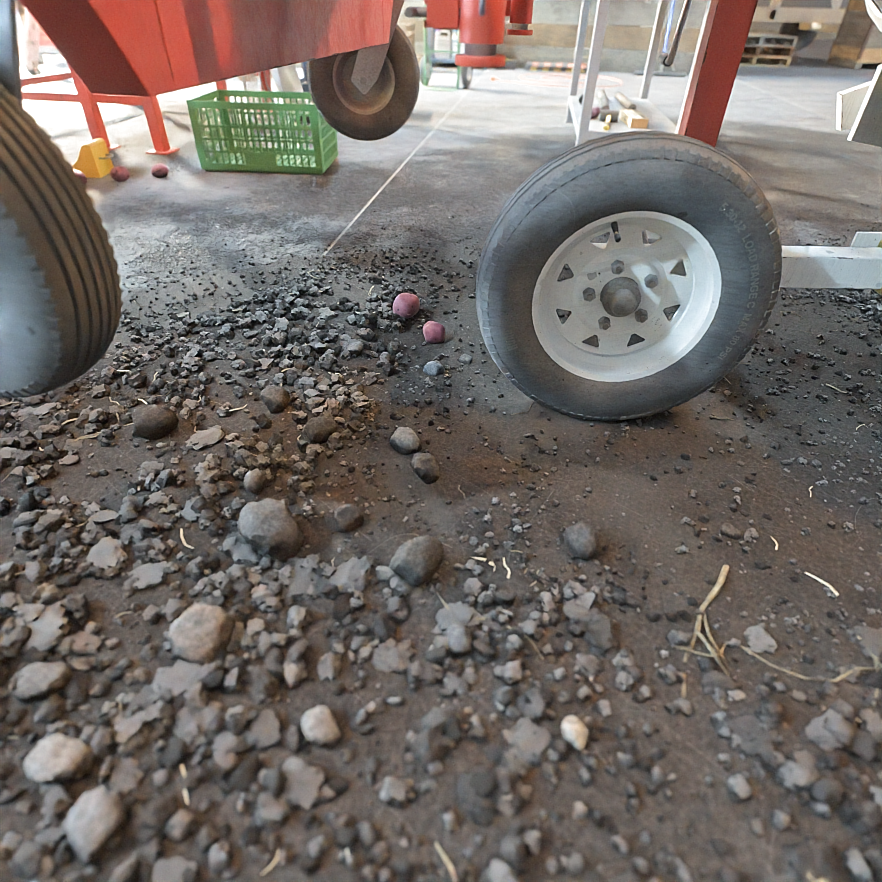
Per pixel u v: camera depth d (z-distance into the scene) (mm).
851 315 1581
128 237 1973
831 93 5900
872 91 1491
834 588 835
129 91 742
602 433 1119
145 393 1178
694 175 845
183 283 1654
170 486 948
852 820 584
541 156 3163
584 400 1106
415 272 1751
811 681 715
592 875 550
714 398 1229
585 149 875
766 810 599
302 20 1159
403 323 1452
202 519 886
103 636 737
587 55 7173
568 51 7177
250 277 1711
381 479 1000
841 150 3489
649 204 881
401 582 809
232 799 594
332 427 1067
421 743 620
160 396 1171
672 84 6250
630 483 1008
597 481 1009
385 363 1295
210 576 811
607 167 852
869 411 1206
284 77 3924
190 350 1297
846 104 1585
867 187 2767
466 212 2294
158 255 1844
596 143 876
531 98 5077
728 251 911
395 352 1346
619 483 1005
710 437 1119
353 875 547
